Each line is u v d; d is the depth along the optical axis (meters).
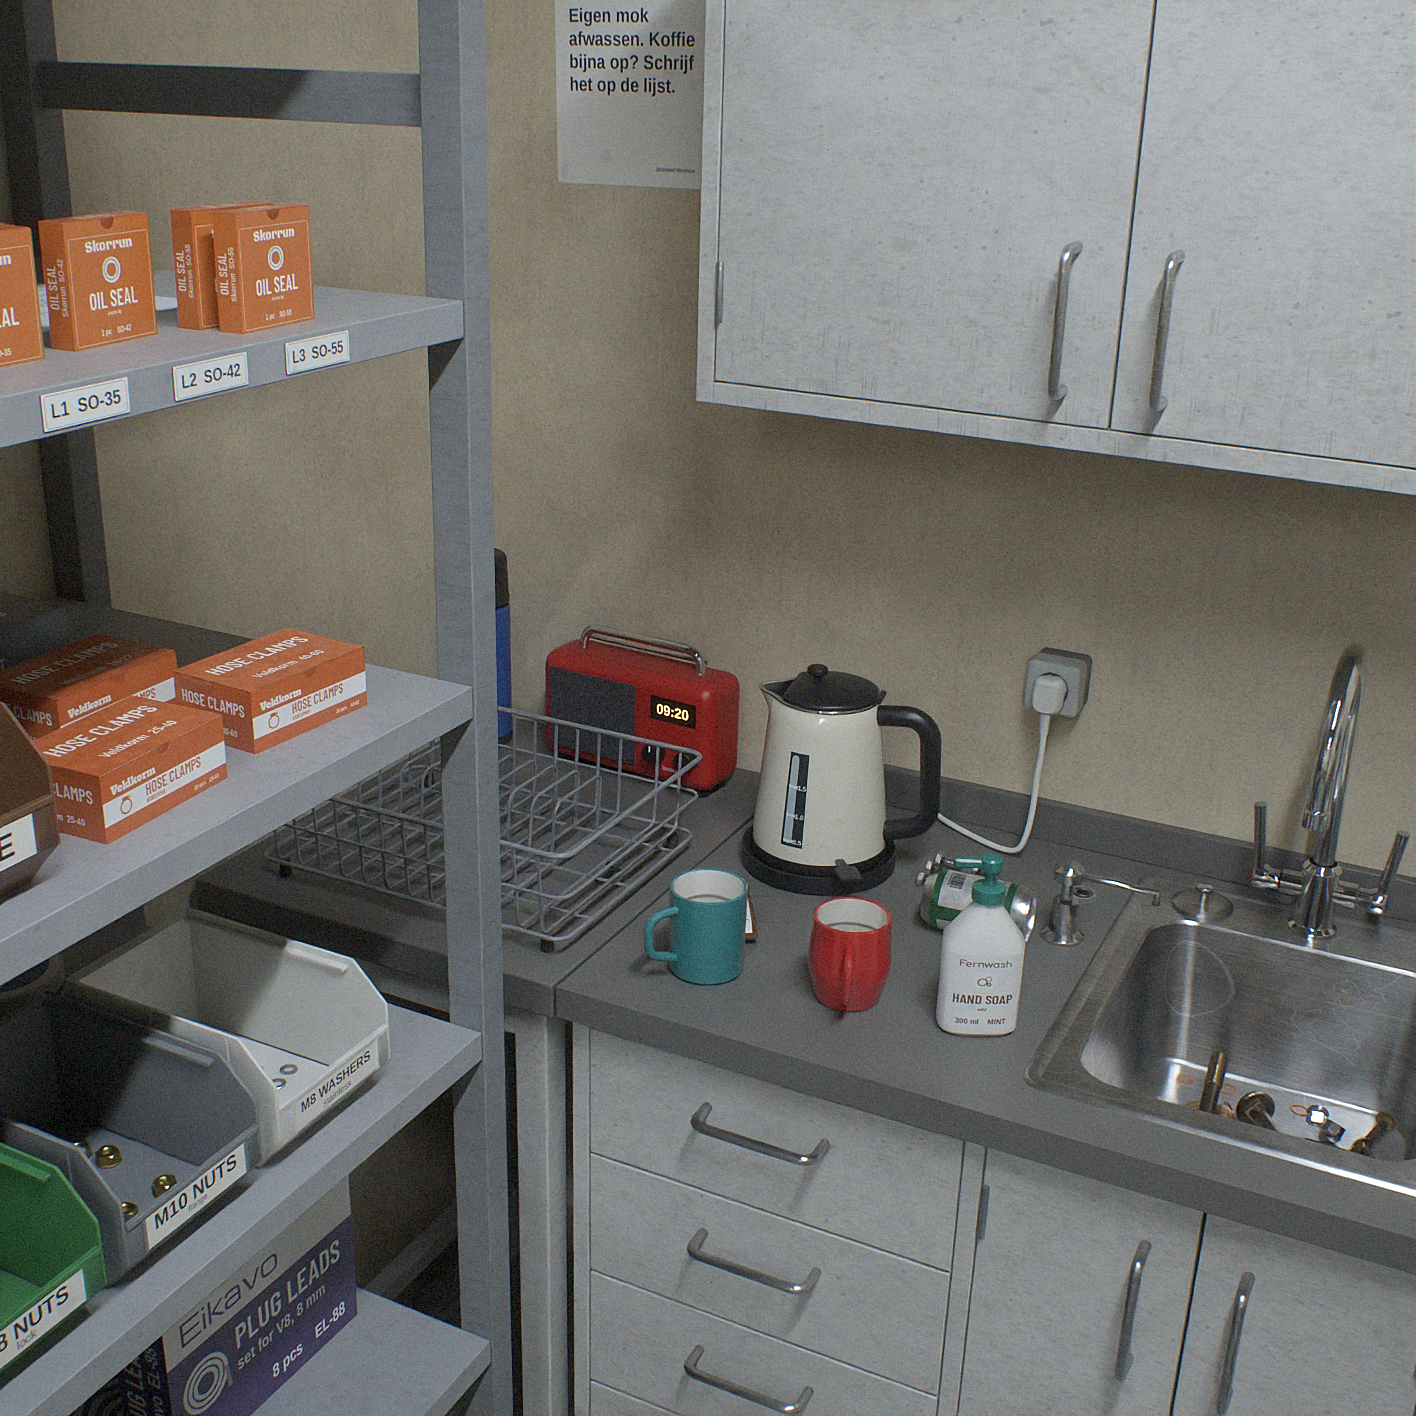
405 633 2.246
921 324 1.630
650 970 1.771
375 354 1.277
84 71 1.481
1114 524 1.938
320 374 1.993
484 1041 1.620
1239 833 1.988
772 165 1.646
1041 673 1.976
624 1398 1.929
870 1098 1.602
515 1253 2.694
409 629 2.253
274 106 1.403
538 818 2.060
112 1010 1.426
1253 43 1.421
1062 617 2.002
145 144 1.684
